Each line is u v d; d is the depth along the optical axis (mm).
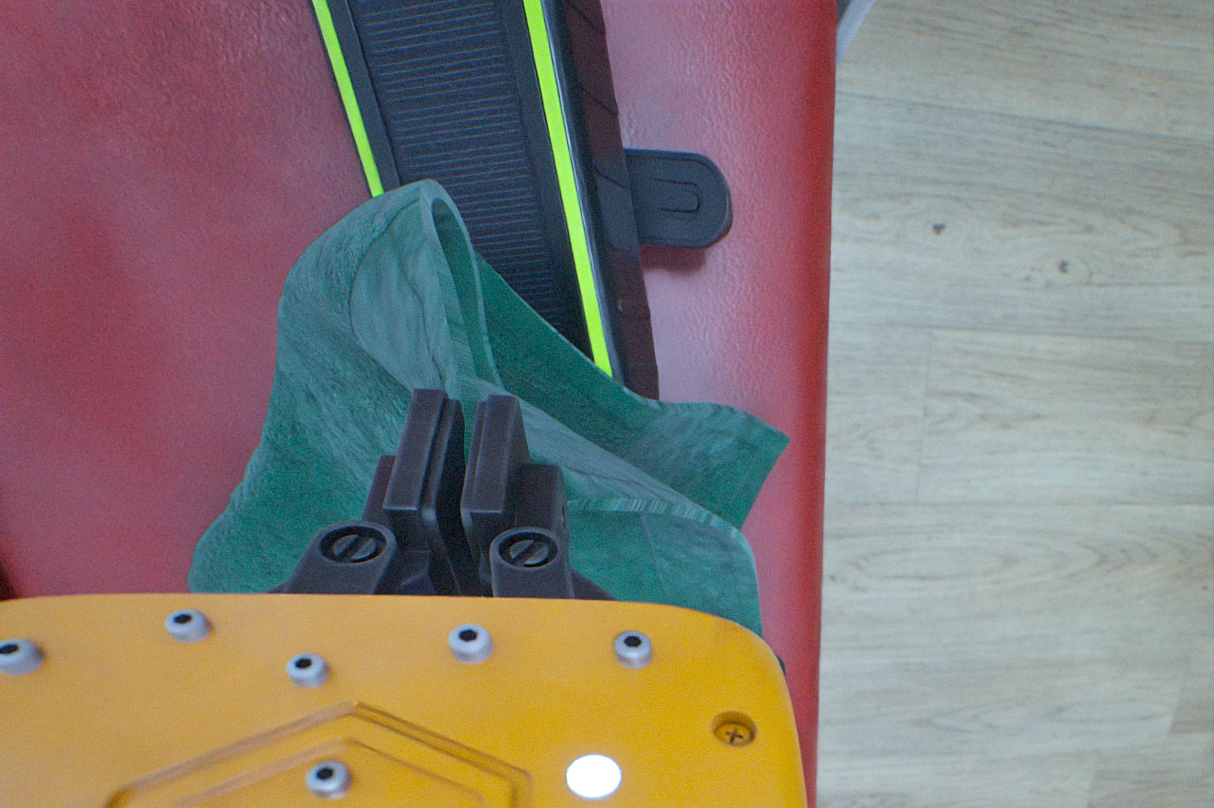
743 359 286
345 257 166
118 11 207
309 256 177
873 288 826
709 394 288
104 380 244
